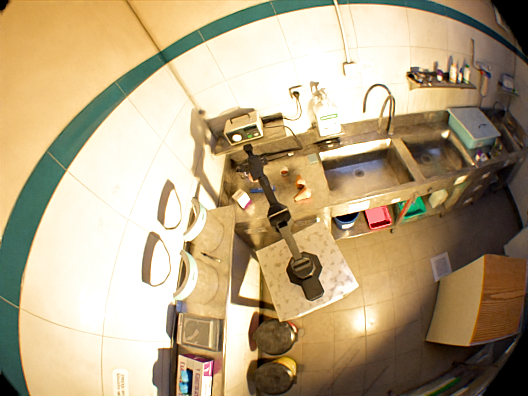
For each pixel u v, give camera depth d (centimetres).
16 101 17.3
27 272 19.7
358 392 77.9
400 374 69.7
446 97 84.8
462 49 42.0
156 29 75.9
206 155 129.2
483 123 63.0
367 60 86.4
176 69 100.7
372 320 119.0
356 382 86.4
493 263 37.3
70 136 40.4
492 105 57.1
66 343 21.4
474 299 41.1
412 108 105.7
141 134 74.0
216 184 135.5
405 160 104.6
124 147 64.2
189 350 58.9
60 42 26.8
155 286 64.9
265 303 169.5
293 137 144.0
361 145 129.3
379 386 72.3
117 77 60.0
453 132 92.5
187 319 64.5
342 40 79.6
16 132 20.0
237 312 121.3
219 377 48.4
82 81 42.8
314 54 90.8
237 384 88.5
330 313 140.3
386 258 145.8
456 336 40.2
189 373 46.6
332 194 139.6
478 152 65.4
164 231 78.7
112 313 42.4
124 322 45.1
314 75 102.6
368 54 82.8
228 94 117.8
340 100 114.9
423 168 114.2
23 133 22.7
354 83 102.2
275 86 111.9
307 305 88.8
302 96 113.1
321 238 108.5
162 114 89.6
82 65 41.0
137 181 69.1
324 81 105.1
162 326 60.1
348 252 167.2
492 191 95.8
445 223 127.7
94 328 33.5
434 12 34.2
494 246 70.0
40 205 28.9
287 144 150.2
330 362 110.6
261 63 99.2
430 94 89.8
